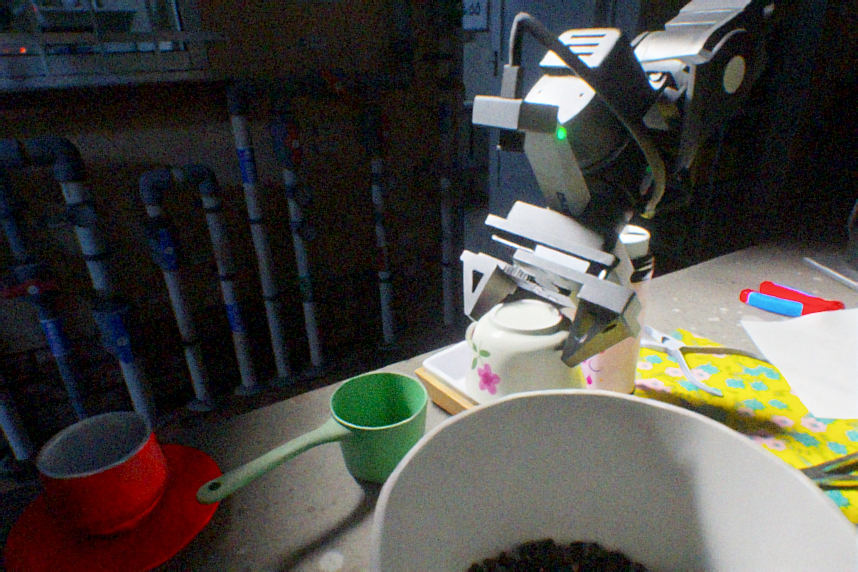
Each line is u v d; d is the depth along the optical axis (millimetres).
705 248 2904
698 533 292
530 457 312
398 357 2199
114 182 1655
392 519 237
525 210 394
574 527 333
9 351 1673
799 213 3835
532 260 371
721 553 282
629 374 533
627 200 384
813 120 3560
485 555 326
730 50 368
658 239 2949
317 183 1985
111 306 1654
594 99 336
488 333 384
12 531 407
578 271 352
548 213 384
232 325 1898
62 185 1499
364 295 2270
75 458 424
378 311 2331
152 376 1935
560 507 328
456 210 2348
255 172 1747
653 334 674
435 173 2013
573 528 333
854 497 437
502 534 327
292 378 2070
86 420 422
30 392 1746
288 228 1990
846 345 655
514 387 375
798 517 239
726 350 633
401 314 2401
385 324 2239
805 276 844
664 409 285
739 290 803
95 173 1621
